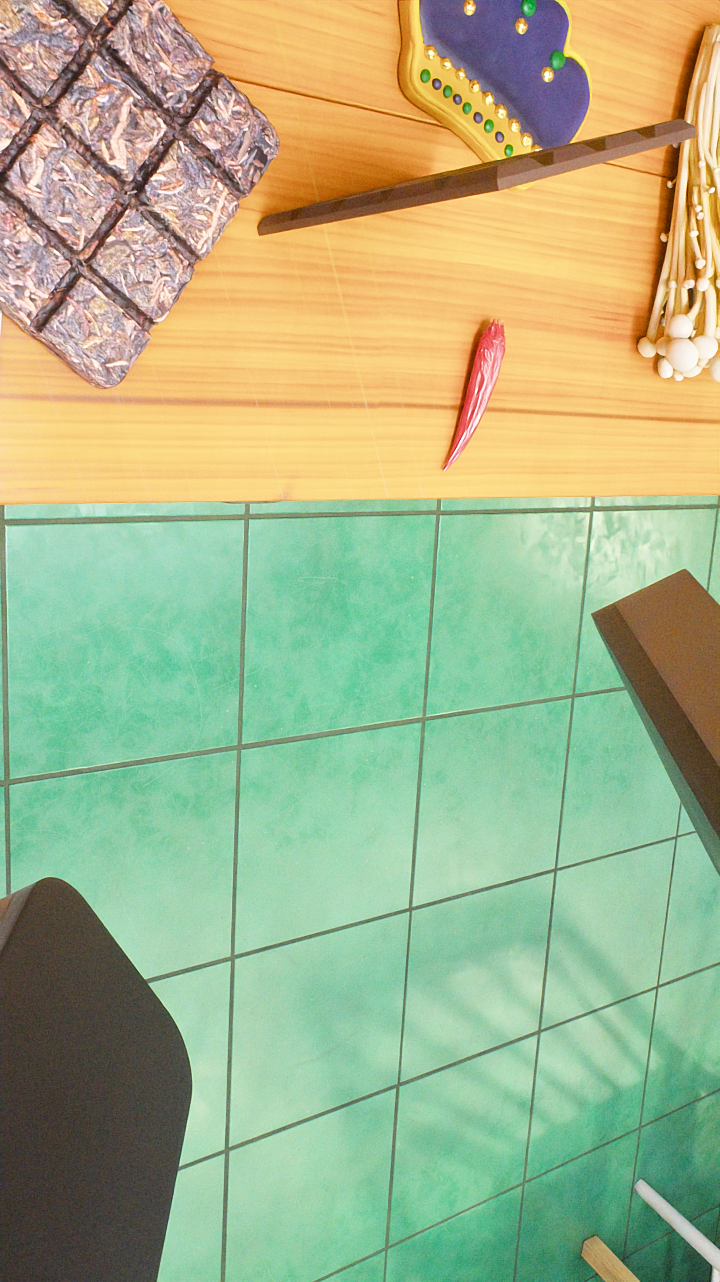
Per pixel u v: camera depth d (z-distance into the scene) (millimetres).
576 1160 2062
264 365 359
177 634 1363
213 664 1401
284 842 1524
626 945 2007
